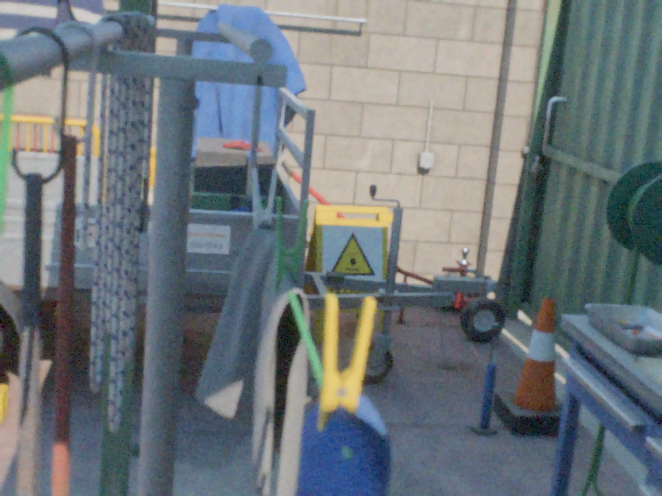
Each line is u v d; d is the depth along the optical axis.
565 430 3.009
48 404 4.178
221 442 3.958
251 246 0.876
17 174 0.697
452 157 5.985
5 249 3.965
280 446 0.816
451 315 6.013
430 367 5.054
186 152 1.124
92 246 4.002
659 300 4.424
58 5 5.449
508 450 4.124
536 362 4.330
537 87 5.763
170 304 1.156
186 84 1.105
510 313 6.034
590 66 5.323
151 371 1.174
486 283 4.950
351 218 5.986
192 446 3.898
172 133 1.112
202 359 4.878
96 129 5.379
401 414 4.407
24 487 0.736
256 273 0.843
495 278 6.035
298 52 5.725
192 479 3.625
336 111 5.830
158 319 1.158
